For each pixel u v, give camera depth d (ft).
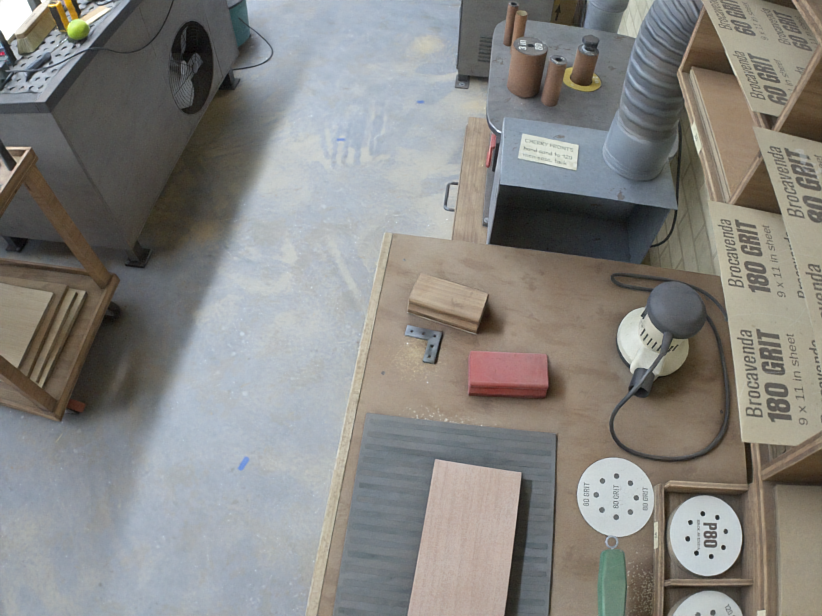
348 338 6.356
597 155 3.036
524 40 3.740
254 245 7.044
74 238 5.283
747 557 2.345
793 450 1.099
